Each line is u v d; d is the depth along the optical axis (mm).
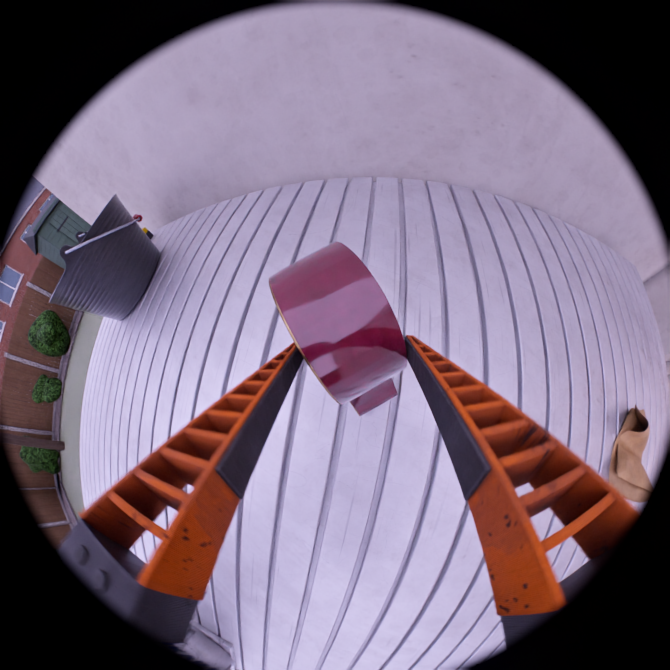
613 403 119
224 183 430
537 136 133
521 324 199
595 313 167
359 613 115
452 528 145
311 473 196
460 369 66
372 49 95
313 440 207
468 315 217
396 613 107
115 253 245
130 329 345
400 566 140
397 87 165
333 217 306
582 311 176
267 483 198
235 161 360
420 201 290
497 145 206
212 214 408
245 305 280
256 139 303
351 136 294
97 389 326
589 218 203
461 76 101
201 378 265
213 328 283
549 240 229
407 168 348
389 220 284
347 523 171
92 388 337
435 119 210
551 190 223
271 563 166
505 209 260
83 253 168
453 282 233
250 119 248
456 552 131
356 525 168
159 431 245
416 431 191
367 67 134
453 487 163
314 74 155
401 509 166
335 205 317
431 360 83
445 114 192
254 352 252
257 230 345
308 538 169
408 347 100
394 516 165
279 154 351
